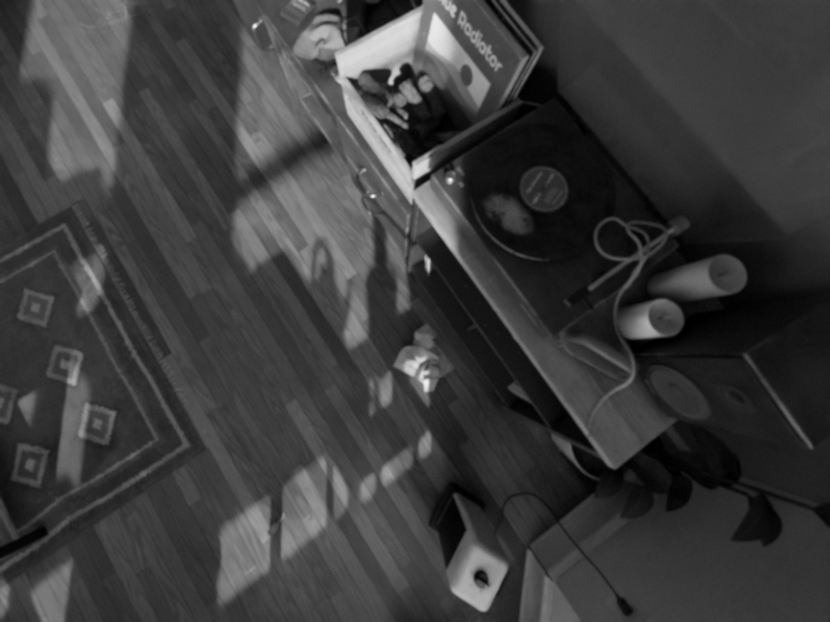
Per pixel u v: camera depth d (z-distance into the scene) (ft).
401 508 4.405
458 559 3.245
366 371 4.689
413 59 3.016
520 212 2.194
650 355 2.149
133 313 4.760
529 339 2.373
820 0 1.381
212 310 4.795
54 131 5.215
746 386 1.613
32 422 4.487
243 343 4.725
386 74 3.027
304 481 4.440
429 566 4.297
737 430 1.793
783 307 1.777
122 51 5.470
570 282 2.203
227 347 4.712
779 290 2.145
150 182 5.102
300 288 4.869
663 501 3.781
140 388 4.582
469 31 2.365
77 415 4.511
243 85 5.404
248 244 4.965
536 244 2.159
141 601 4.179
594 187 2.232
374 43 2.667
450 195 2.290
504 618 4.214
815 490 2.787
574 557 3.806
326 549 4.310
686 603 2.784
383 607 4.212
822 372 1.549
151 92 5.355
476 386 4.680
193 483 4.414
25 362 4.614
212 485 4.413
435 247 3.415
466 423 4.596
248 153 5.208
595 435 2.272
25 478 4.372
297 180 5.147
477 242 2.292
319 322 4.792
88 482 4.377
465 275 3.371
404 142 2.935
